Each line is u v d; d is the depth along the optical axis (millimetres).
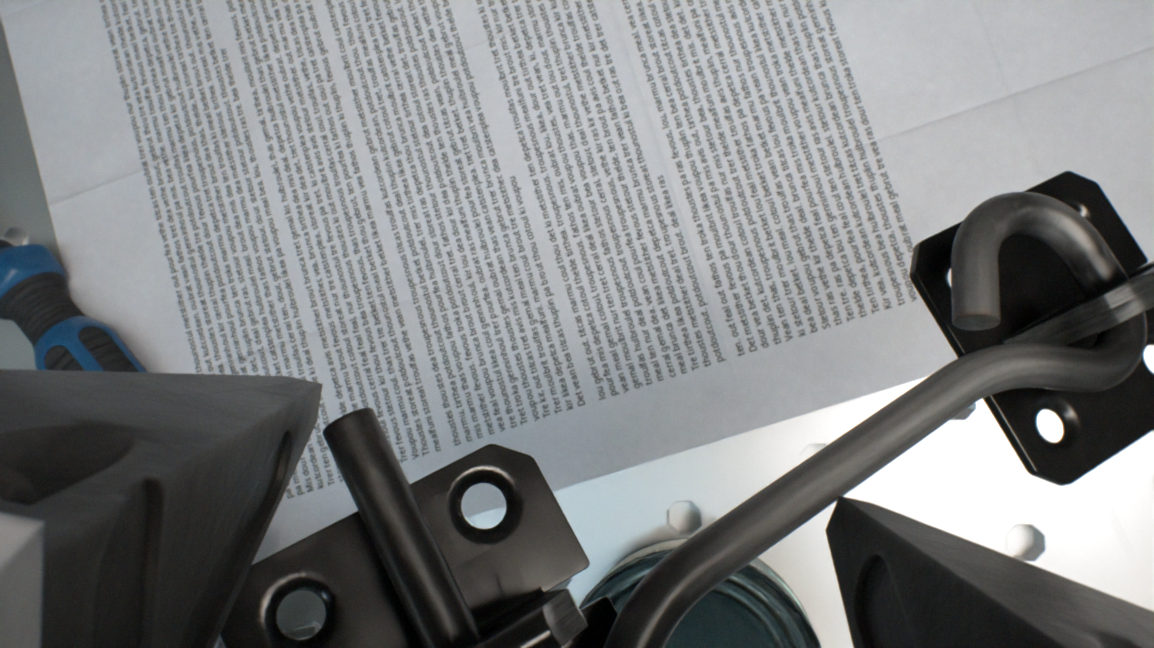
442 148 366
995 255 131
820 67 345
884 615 97
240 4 383
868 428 119
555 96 360
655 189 352
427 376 361
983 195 334
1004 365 125
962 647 80
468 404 358
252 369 372
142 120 387
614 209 354
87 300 385
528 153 360
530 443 353
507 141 362
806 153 344
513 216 360
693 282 347
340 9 376
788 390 340
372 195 369
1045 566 323
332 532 110
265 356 372
